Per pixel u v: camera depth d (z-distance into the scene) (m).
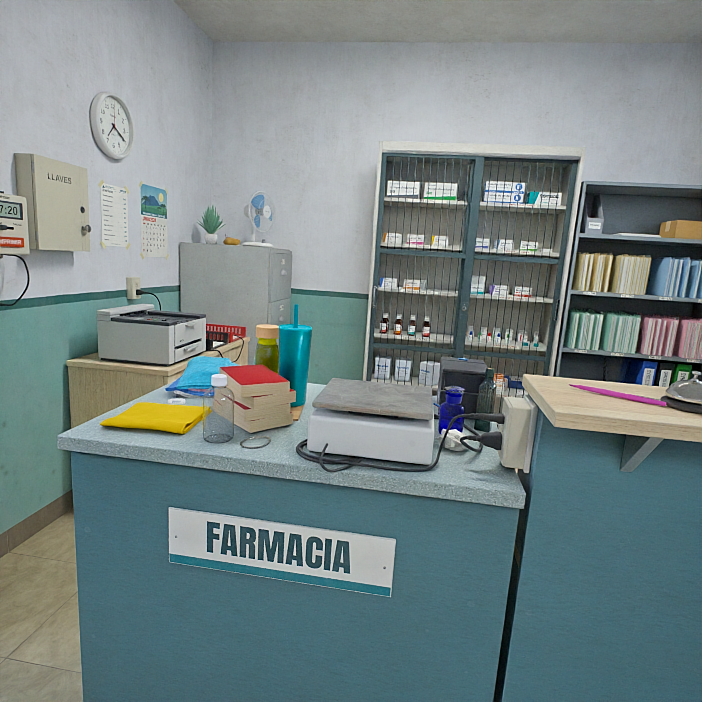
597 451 0.841
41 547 2.053
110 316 2.204
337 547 0.944
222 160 3.493
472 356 3.446
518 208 3.047
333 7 2.798
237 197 3.524
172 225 3.052
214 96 3.423
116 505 1.008
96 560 1.040
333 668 0.999
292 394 1.089
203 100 3.305
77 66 2.145
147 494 0.992
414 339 3.212
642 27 2.799
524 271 3.005
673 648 0.883
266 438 1.017
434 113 3.228
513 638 0.927
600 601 0.888
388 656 0.975
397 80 3.226
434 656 0.959
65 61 2.075
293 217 3.489
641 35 2.892
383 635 0.968
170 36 2.841
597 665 0.911
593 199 3.118
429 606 0.942
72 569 1.928
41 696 1.385
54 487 2.236
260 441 1.001
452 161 3.172
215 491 0.967
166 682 1.070
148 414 1.089
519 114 3.154
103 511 1.016
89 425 1.028
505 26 2.889
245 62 3.351
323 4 2.772
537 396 0.851
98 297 2.420
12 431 1.972
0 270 1.849
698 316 3.106
